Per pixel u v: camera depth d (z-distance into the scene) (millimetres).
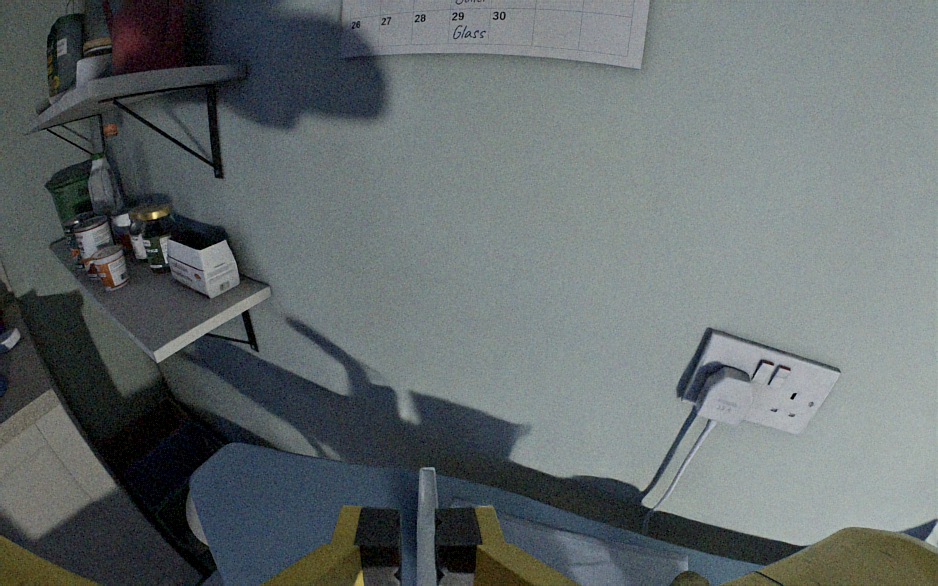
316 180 445
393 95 356
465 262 410
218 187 538
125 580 603
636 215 316
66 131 652
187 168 558
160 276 578
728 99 242
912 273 216
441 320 460
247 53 401
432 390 523
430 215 402
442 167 371
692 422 379
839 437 306
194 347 867
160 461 983
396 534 75
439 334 471
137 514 649
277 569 333
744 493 387
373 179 411
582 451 461
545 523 423
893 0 134
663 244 317
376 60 344
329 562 63
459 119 342
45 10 425
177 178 586
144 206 611
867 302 248
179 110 506
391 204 416
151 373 1139
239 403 875
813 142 224
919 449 258
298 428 770
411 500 438
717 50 228
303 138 425
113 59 334
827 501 339
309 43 362
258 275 585
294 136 429
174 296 525
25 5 359
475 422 516
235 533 358
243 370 771
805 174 238
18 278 623
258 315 638
